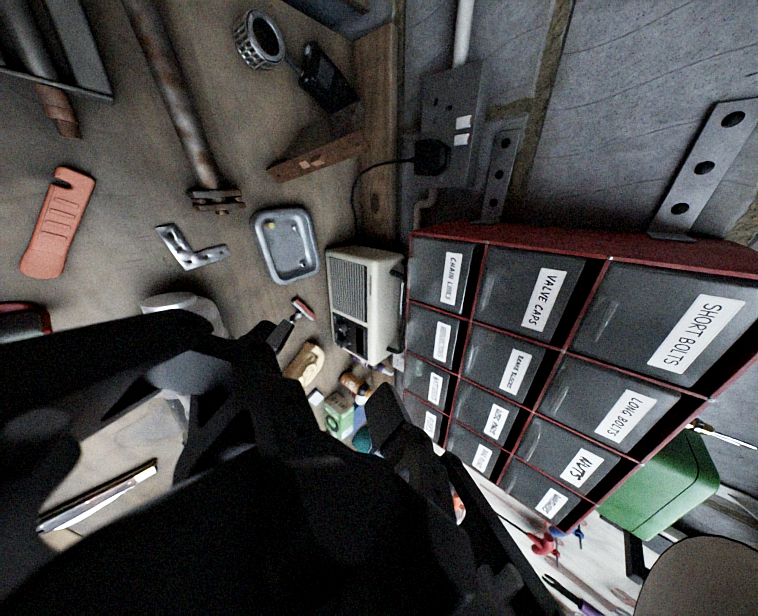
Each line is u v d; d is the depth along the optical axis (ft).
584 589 1.730
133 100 0.773
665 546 1.209
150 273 0.938
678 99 0.748
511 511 1.900
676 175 0.809
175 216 0.941
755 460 0.970
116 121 0.760
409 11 1.098
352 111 1.021
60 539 0.987
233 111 0.975
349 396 2.351
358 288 1.412
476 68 0.938
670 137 0.786
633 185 0.879
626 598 1.519
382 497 0.183
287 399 0.181
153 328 0.171
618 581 1.504
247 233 1.162
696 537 0.437
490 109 1.055
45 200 0.697
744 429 0.954
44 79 0.613
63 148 0.703
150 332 0.166
